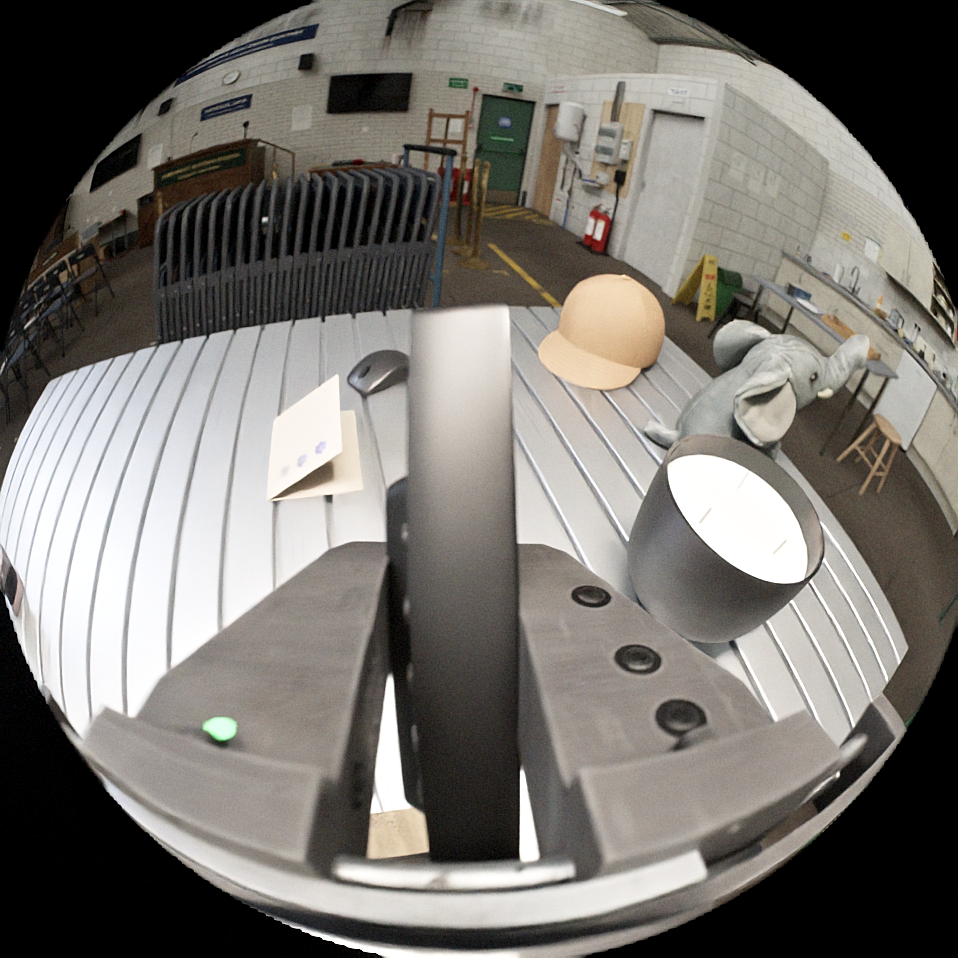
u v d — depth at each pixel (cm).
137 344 224.6
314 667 5.9
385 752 26.8
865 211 252.6
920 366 220.6
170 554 35.4
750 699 5.1
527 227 516.3
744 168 282.1
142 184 386.7
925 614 130.1
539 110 524.1
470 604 8.0
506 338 8.8
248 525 39.8
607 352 67.0
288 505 42.5
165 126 325.6
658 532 29.4
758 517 31.5
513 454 8.4
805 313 211.2
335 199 105.6
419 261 134.0
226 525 40.7
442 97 476.9
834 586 41.8
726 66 318.7
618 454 54.8
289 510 42.0
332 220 110.0
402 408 56.2
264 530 39.8
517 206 646.1
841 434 250.9
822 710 29.4
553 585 8.8
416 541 8.3
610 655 6.6
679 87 263.0
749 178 291.0
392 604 9.5
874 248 265.7
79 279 231.7
